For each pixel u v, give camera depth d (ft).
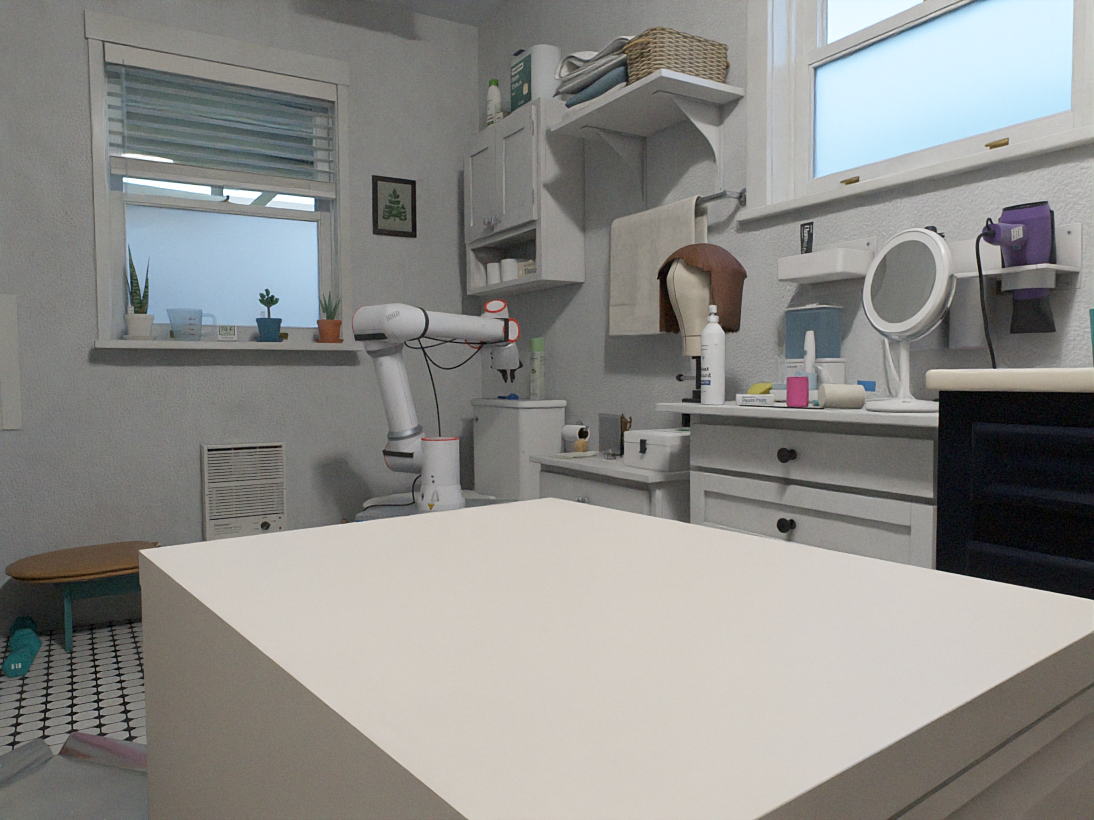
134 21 9.138
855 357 6.138
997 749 1.306
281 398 10.216
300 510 10.396
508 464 9.579
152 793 2.321
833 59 6.534
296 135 10.273
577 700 1.235
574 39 9.321
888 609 1.698
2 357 8.626
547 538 2.463
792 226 6.627
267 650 1.471
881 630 1.560
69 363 8.990
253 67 9.826
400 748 1.080
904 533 4.562
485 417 10.058
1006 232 4.428
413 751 1.071
